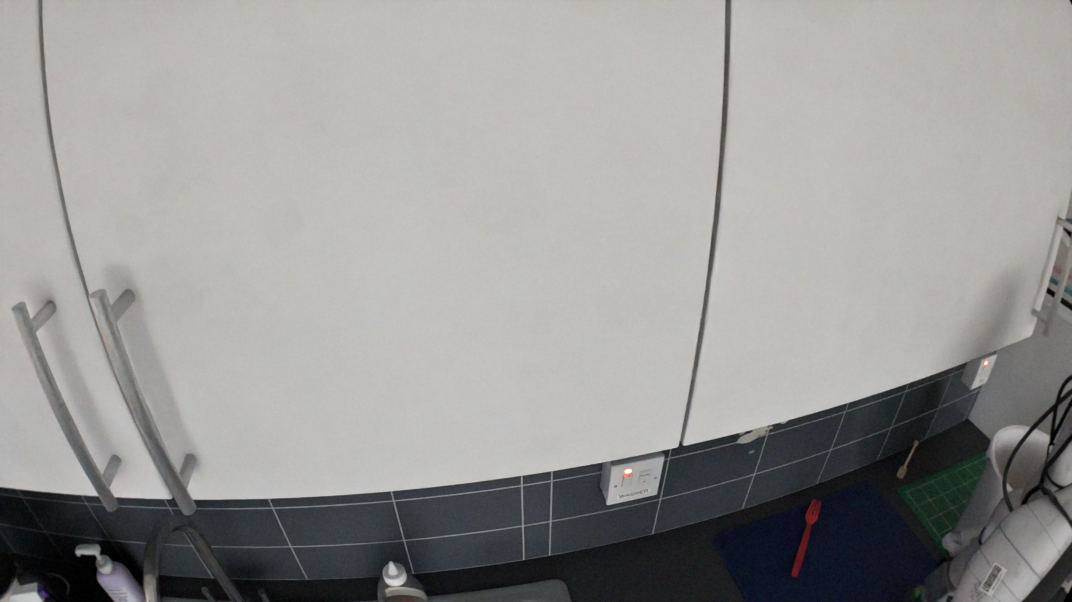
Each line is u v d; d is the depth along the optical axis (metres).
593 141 0.301
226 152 0.262
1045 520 0.294
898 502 0.966
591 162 0.306
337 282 0.308
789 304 0.381
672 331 0.369
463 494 0.846
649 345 0.370
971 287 0.434
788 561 0.887
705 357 0.385
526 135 0.292
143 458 0.334
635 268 0.342
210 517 0.782
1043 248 0.450
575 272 0.335
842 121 0.323
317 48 0.249
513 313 0.339
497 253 0.320
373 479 0.377
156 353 0.302
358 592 0.873
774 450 0.964
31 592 0.461
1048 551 0.279
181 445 0.335
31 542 0.745
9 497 0.686
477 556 0.926
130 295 0.277
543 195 0.309
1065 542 0.270
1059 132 0.378
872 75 0.311
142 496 0.349
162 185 0.260
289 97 0.257
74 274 0.265
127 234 0.265
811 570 0.856
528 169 0.301
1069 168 0.407
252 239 0.286
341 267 0.305
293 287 0.304
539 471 0.402
